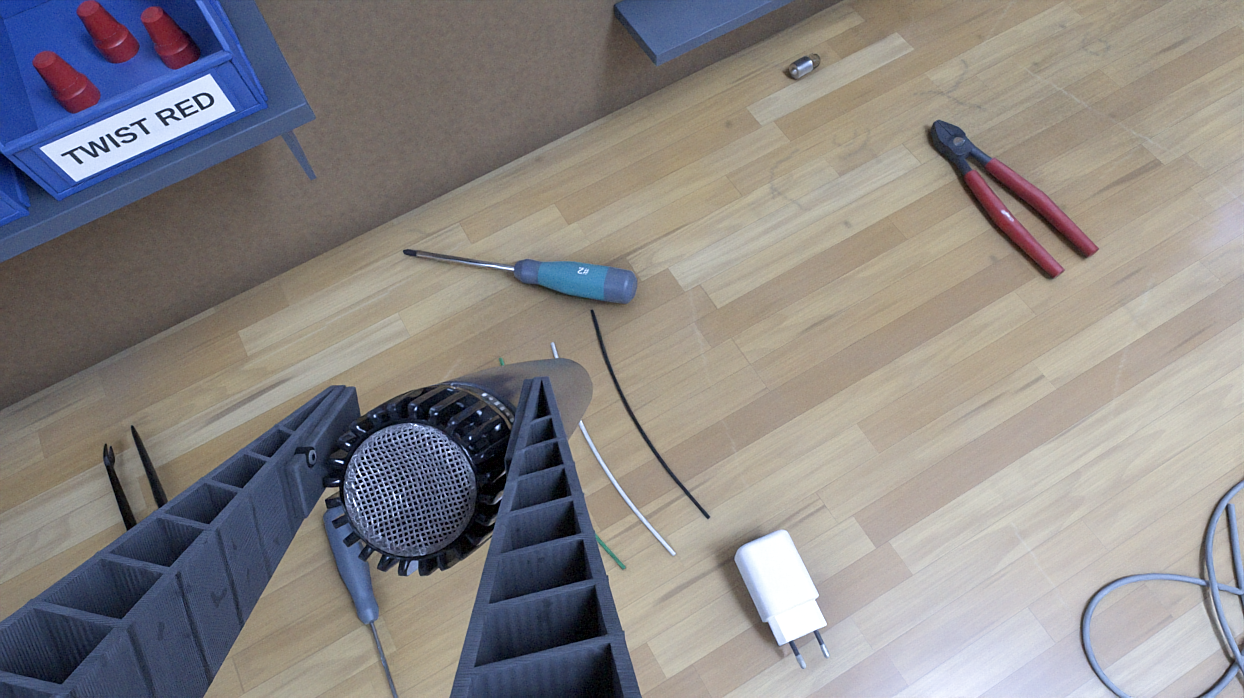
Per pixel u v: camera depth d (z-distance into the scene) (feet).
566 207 2.340
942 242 2.214
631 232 2.289
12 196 1.169
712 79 2.514
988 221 2.233
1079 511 1.883
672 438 2.019
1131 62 2.442
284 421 0.452
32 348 2.050
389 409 0.430
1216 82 2.390
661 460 1.987
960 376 2.044
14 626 0.283
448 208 2.364
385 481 0.431
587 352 2.136
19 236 1.189
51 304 1.969
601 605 0.278
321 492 0.442
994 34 2.522
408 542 0.429
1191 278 2.122
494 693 0.252
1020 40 2.506
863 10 2.599
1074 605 1.796
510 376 0.594
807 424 2.014
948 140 2.306
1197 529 1.849
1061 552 1.846
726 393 2.062
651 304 2.186
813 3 2.554
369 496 0.430
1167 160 2.284
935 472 1.942
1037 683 1.733
